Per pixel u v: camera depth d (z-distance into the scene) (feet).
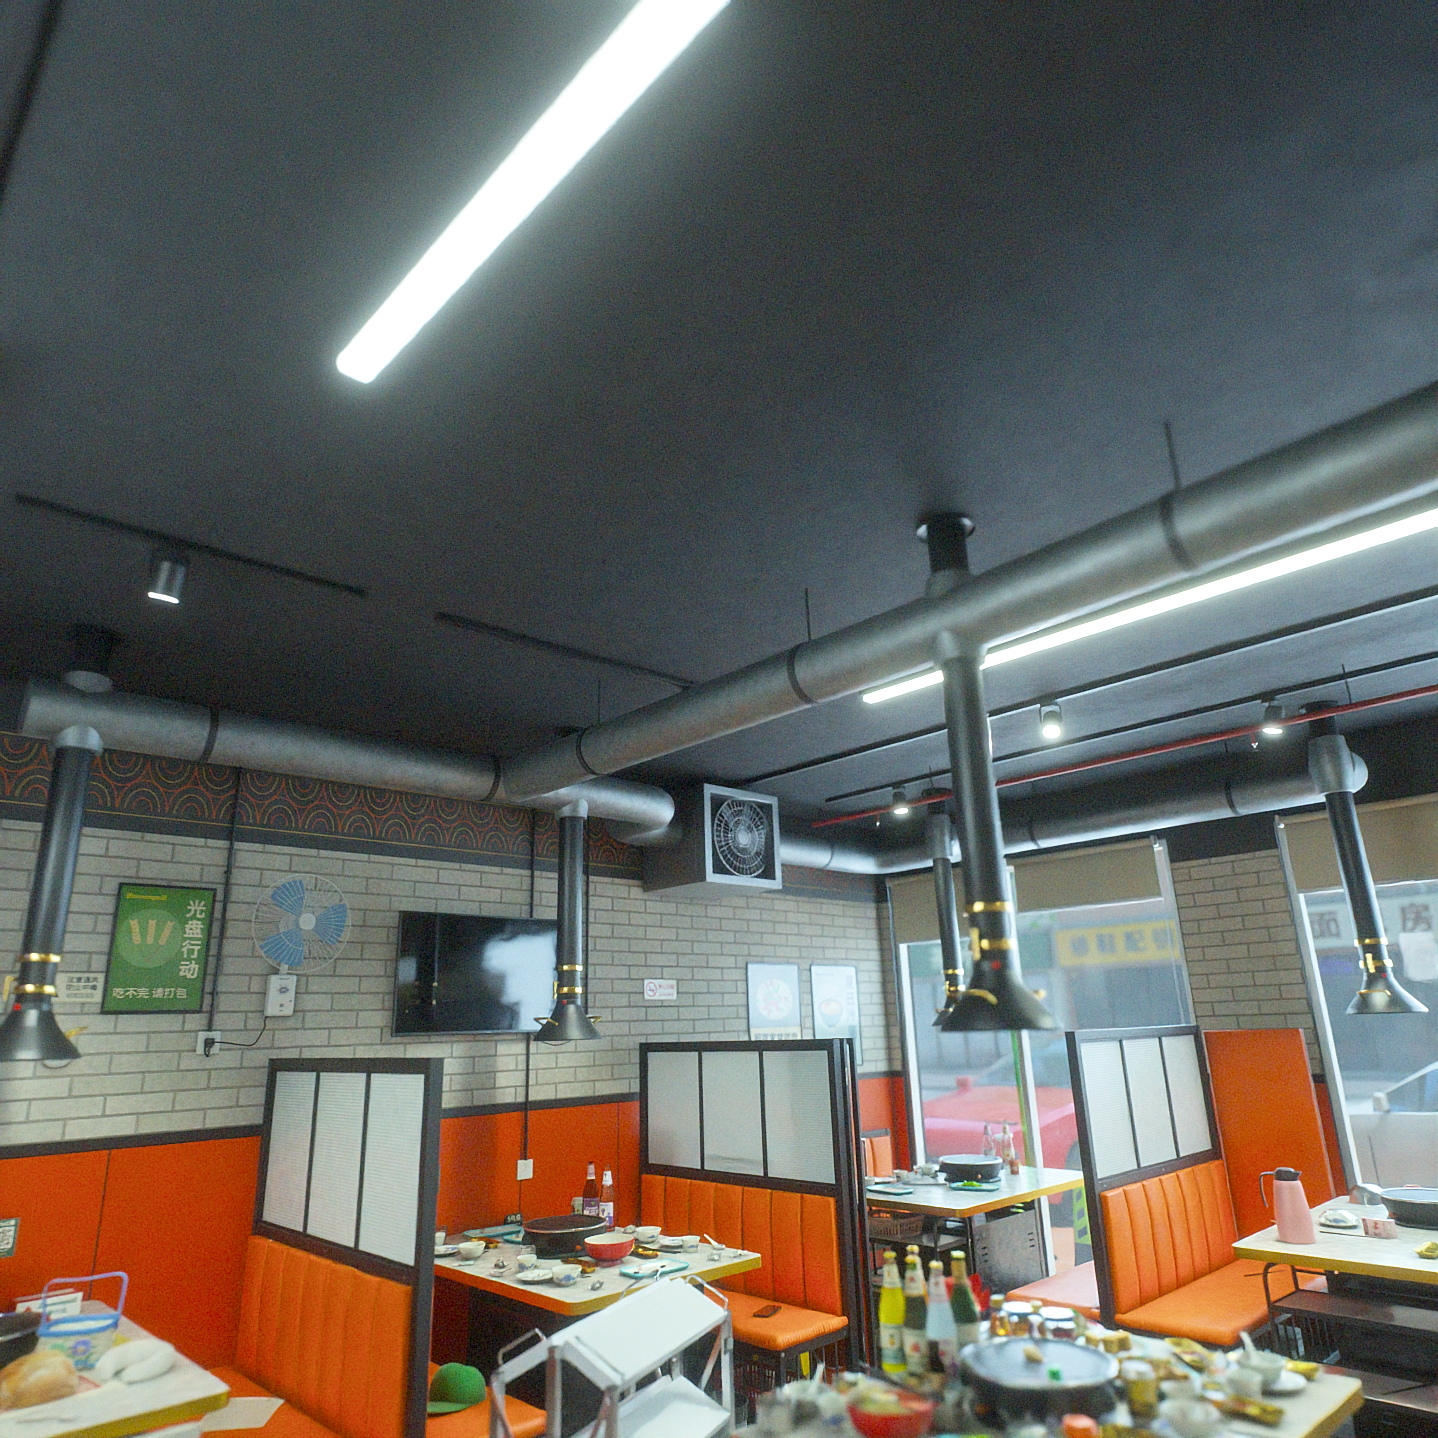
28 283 6.126
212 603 10.650
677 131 5.234
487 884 16.609
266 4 4.527
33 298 6.250
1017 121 5.241
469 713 14.554
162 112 5.033
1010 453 8.317
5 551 9.399
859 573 10.442
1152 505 7.635
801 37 4.758
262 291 6.254
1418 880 15.922
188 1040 13.013
